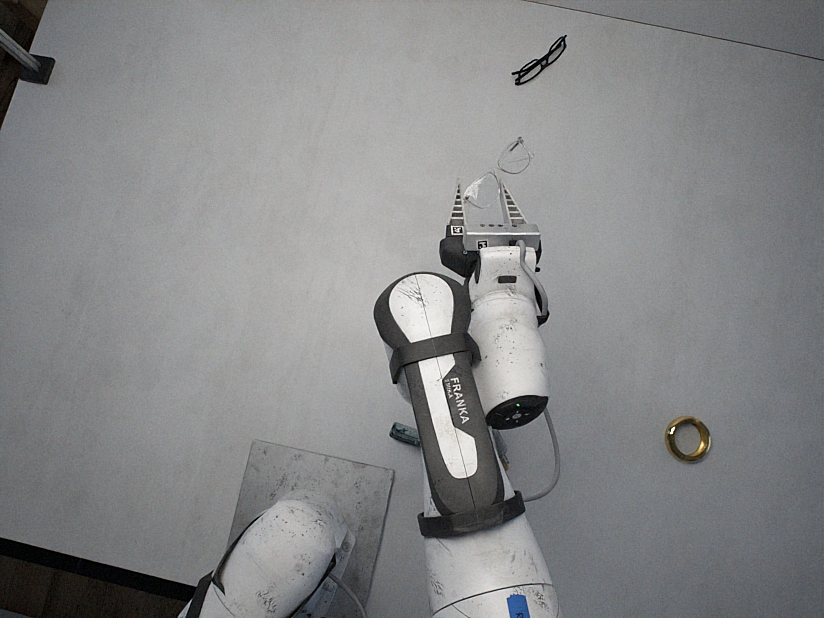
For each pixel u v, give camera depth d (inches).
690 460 38.84
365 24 45.41
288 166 43.44
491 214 42.70
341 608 37.61
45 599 67.91
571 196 42.90
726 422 40.05
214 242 42.48
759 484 39.33
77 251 42.45
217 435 40.14
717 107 44.04
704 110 44.00
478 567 17.13
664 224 42.49
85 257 42.36
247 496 38.84
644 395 40.41
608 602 38.13
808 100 44.11
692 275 41.83
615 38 45.07
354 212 42.80
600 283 41.78
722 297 41.54
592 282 41.79
